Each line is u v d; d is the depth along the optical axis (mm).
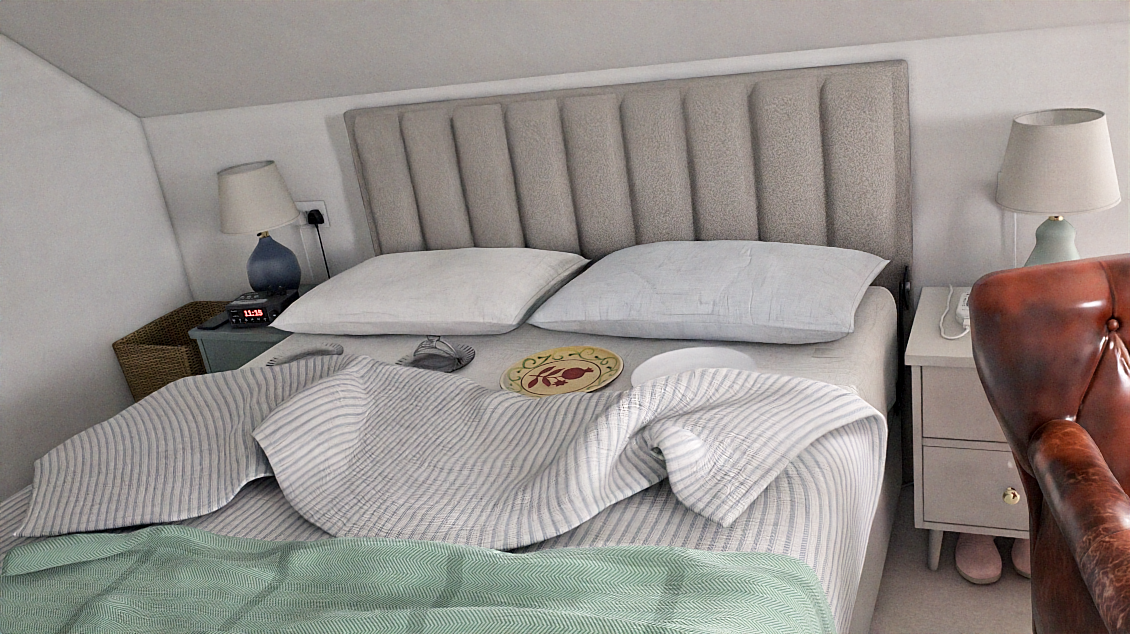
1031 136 1909
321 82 2774
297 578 1402
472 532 1415
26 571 1508
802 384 1668
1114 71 2016
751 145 2338
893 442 2274
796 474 1494
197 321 3376
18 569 1508
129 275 3186
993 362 1575
